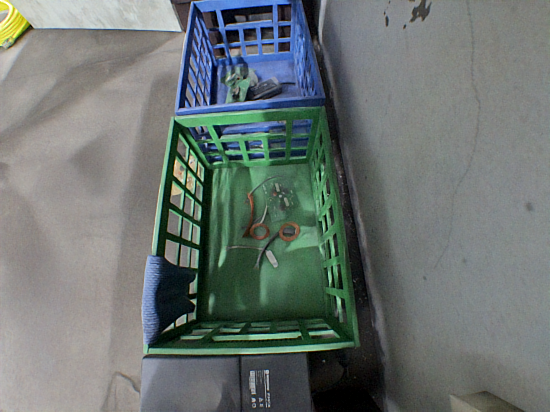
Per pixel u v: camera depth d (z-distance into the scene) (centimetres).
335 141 63.8
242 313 48.2
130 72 76.8
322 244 50.0
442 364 24.9
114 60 79.8
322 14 67.8
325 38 67.5
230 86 70.7
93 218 57.7
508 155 16.3
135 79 75.4
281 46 76.1
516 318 15.9
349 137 54.8
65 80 77.5
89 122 69.4
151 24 81.7
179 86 43.8
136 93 72.9
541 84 13.2
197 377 32.5
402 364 34.6
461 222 21.9
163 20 79.3
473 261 20.5
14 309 49.5
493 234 18.1
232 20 75.8
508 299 16.7
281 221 55.2
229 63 73.7
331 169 36.4
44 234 56.4
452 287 23.4
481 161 18.9
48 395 43.0
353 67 47.7
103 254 54.3
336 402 38.0
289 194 57.1
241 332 36.9
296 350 27.6
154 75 75.6
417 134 28.2
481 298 19.5
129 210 58.2
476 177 19.7
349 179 57.4
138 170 62.4
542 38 12.7
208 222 55.6
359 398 38.5
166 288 34.1
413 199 30.3
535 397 14.1
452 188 22.9
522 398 15.0
